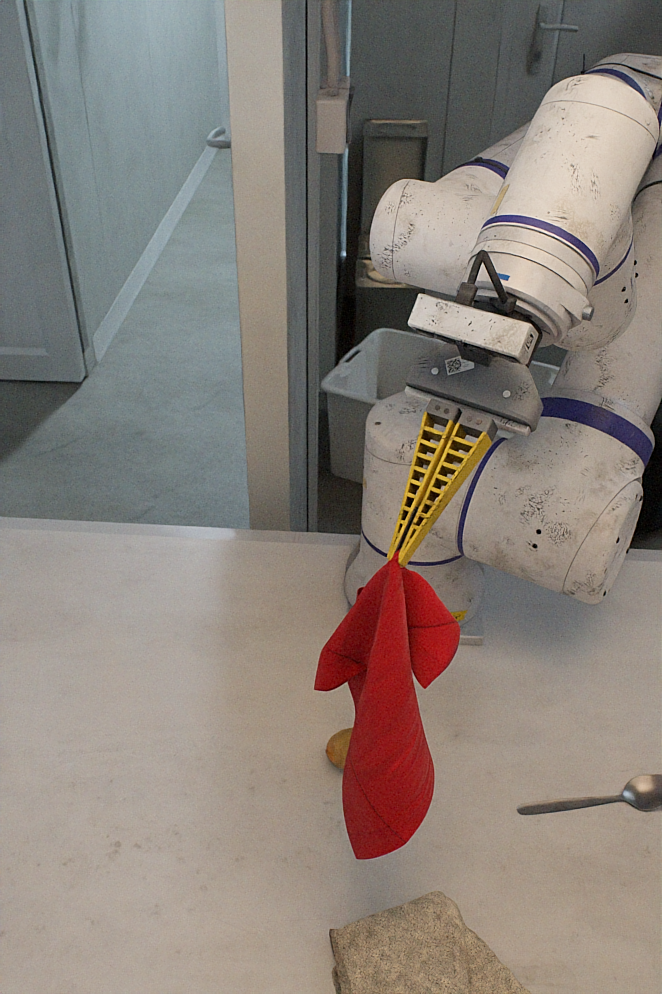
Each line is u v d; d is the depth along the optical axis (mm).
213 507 2612
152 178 4031
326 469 2775
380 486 1117
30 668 1173
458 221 833
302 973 864
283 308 1298
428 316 653
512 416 672
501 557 1067
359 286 2971
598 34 3209
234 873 946
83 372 3178
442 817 1003
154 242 4097
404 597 694
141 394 3130
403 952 856
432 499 693
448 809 1011
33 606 1267
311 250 1917
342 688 1153
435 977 828
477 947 870
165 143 4246
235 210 1217
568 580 1029
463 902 923
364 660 771
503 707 1131
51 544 1377
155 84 4010
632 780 1039
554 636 1233
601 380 1070
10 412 3022
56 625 1237
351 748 755
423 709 1127
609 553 997
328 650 759
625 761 1067
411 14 3171
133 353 3375
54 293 2966
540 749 1080
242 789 1029
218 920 905
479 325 636
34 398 3099
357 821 780
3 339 3096
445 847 973
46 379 3164
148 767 1052
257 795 1023
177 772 1047
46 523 1424
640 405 1071
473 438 1080
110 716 1111
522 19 3160
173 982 856
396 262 877
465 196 847
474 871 951
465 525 1070
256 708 1125
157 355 3365
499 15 3157
